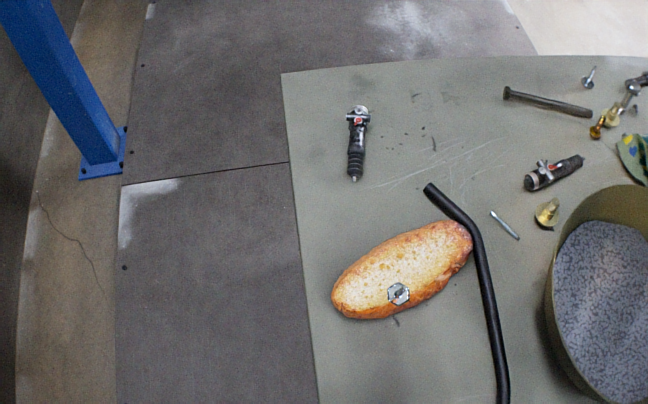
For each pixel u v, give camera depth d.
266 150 1.360
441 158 0.634
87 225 1.363
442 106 0.677
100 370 1.151
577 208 0.478
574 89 0.689
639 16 1.769
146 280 1.188
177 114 1.441
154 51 1.590
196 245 1.230
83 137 1.325
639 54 1.639
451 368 0.504
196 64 1.541
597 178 0.609
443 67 0.714
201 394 1.046
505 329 0.520
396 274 0.527
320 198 0.614
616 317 0.468
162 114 1.446
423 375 0.502
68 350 1.177
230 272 1.192
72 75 1.140
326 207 0.607
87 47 1.756
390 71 0.712
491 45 1.536
